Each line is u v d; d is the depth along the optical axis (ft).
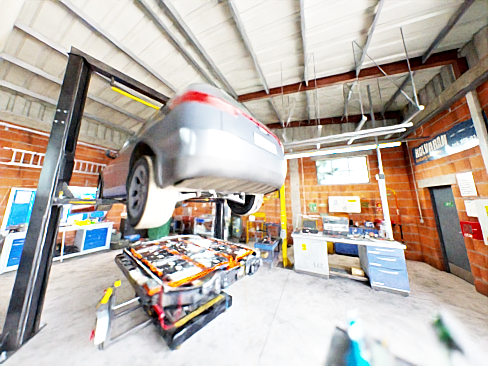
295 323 6.602
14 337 5.346
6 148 12.440
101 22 9.286
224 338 5.870
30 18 8.767
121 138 20.631
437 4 7.341
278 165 6.369
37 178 13.898
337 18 8.383
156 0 8.566
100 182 10.771
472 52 8.569
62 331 6.150
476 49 8.440
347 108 16.089
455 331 1.907
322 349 5.452
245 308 7.507
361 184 16.085
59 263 12.712
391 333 6.124
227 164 4.183
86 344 5.601
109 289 5.341
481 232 8.301
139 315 7.021
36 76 12.010
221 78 13.274
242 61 11.893
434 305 7.783
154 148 4.452
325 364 2.456
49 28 9.222
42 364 4.915
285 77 12.955
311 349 5.450
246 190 6.727
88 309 7.391
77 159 16.376
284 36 9.662
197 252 7.333
